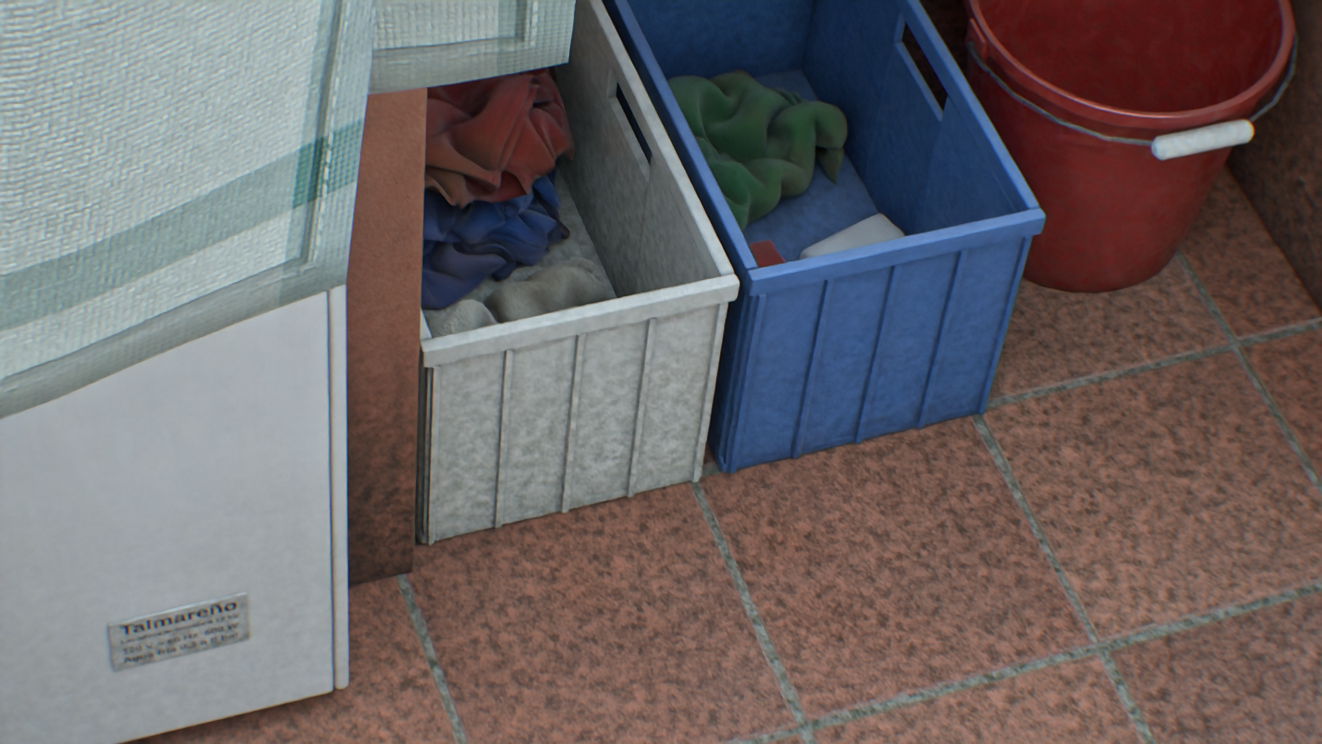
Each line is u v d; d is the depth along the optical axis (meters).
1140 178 2.324
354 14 0.345
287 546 1.941
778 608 2.227
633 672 2.177
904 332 2.241
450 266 2.376
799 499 2.299
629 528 2.266
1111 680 2.209
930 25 2.308
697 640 2.201
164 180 0.338
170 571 1.917
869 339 2.231
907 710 2.175
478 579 2.222
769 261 2.374
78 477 1.804
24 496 1.800
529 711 2.146
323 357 1.797
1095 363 2.419
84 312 0.347
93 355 0.356
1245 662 2.229
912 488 2.316
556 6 0.395
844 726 2.161
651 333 2.119
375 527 2.153
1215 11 2.441
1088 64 2.545
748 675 2.184
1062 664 2.214
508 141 2.303
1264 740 2.183
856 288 2.173
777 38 2.559
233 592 1.961
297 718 2.125
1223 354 2.438
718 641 2.202
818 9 2.525
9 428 1.743
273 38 0.334
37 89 0.310
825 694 2.178
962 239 2.164
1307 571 2.292
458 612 2.200
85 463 1.796
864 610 2.233
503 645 2.184
